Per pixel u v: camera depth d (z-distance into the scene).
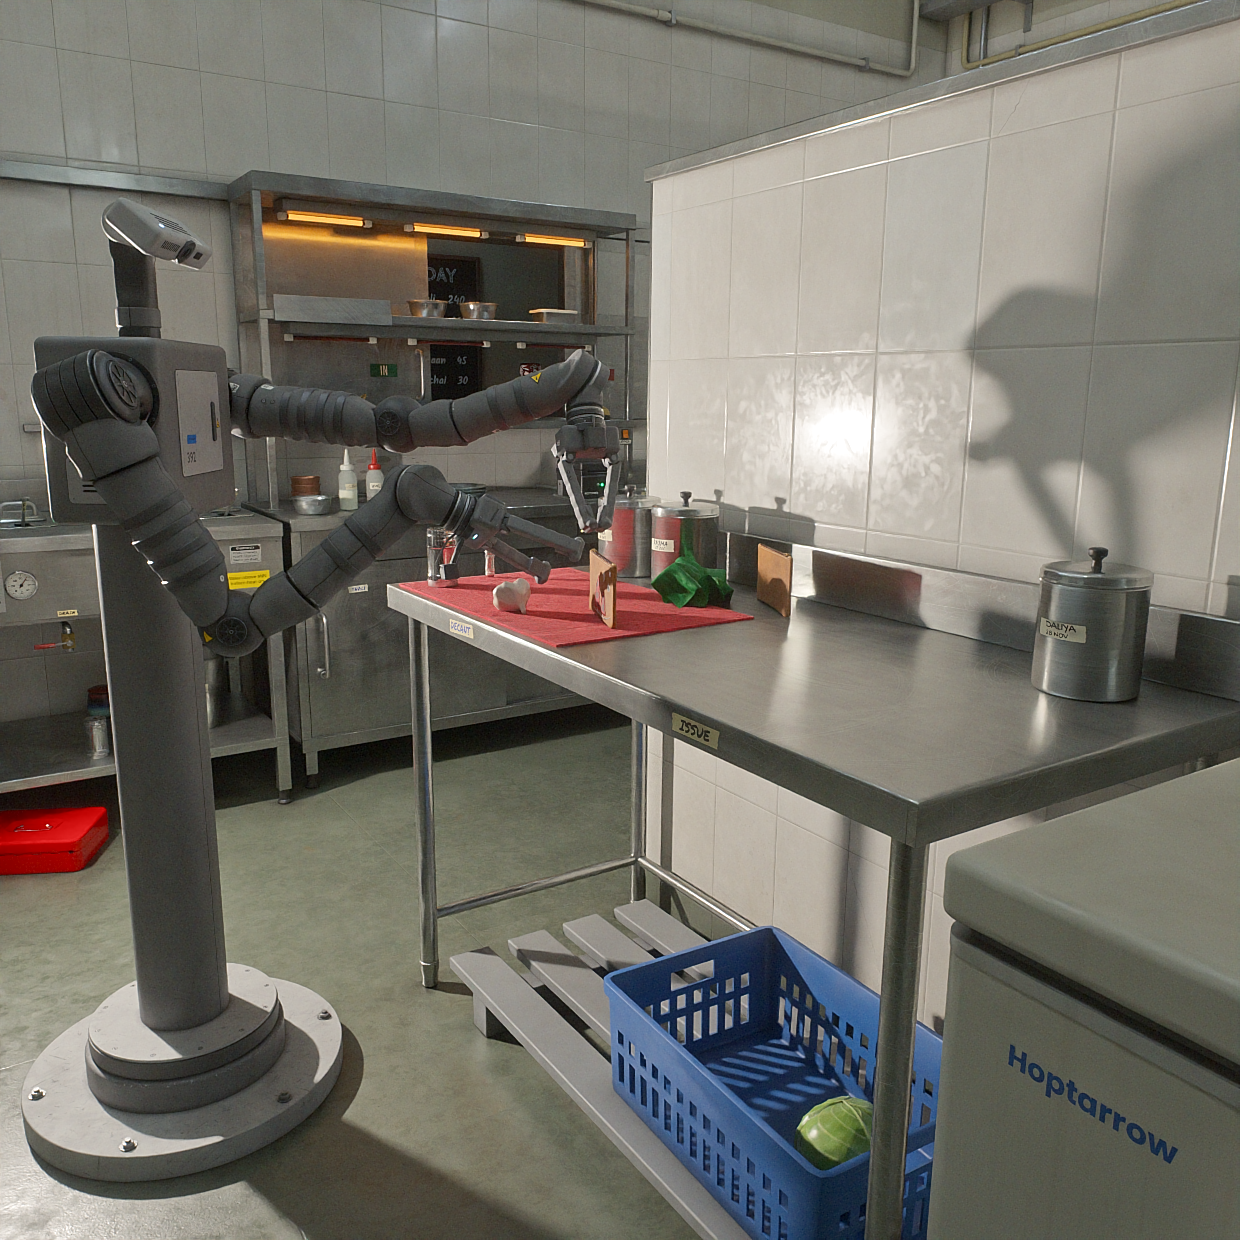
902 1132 1.117
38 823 2.879
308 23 3.473
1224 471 1.340
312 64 3.502
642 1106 1.686
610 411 4.319
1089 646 1.310
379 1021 2.132
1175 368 1.378
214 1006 1.889
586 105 4.057
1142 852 0.889
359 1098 1.899
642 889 2.515
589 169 4.112
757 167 1.995
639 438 4.462
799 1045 1.862
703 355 2.192
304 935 2.466
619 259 4.213
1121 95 1.399
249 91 3.415
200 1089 1.796
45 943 2.421
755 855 2.227
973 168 1.601
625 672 1.448
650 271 2.312
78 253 3.239
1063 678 1.334
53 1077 1.876
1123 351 1.435
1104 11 4.344
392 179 3.711
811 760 1.109
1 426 3.213
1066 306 1.498
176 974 1.834
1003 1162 0.876
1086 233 1.461
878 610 1.822
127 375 1.481
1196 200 1.333
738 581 2.132
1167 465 1.401
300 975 2.297
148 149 3.290
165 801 1.769
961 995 0.894
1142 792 1.024
